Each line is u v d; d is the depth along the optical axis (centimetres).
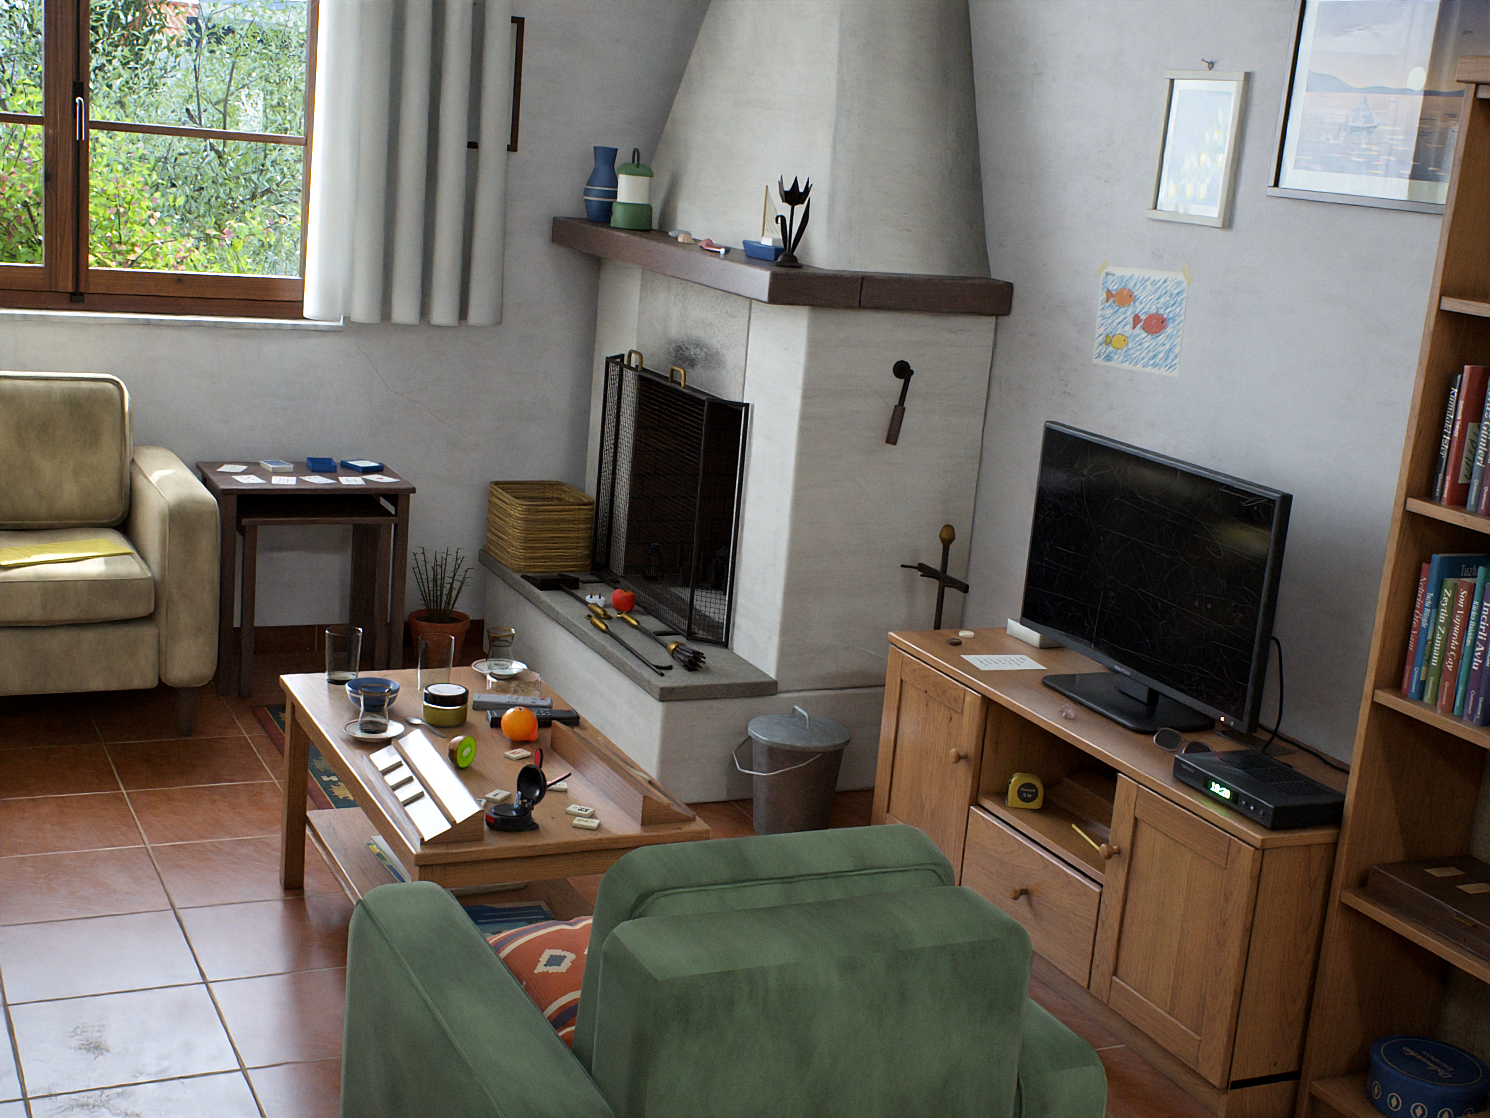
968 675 391.1
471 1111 200.0
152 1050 321.2
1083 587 388.3
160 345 513.4
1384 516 348.2
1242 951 318.9
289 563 542.2
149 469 481.6
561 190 549.3
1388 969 328.3
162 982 345.0
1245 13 378.9
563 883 364.6
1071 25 430.1
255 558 496.2
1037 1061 214.8
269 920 373.6
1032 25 443.6
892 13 457.7
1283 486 371.5
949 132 461.0
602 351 550.0
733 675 455.1
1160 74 402.5
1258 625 342.0
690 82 521.1
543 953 243.8
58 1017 329.5
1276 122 371.5
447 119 516.0
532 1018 212.6
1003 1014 207.9
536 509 531.0
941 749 401.8
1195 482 356.5
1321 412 361.9
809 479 447.1
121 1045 322.0
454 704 357.8
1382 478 348.4
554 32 537.6
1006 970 206.9
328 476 514.3
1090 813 383.5
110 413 481.2
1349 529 356.0
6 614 439.5
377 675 386.9
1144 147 407.7
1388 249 346.1
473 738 339.6
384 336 538.0
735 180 488.9
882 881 213.8
